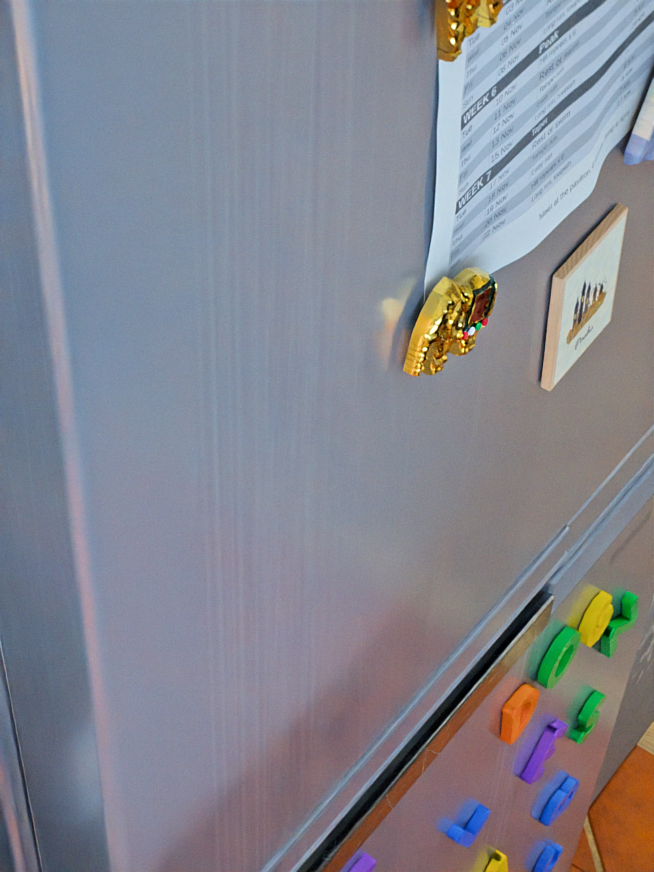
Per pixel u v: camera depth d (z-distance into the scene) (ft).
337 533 1.988
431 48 1.577
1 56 1.125
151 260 1.352
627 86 2.059
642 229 2.396
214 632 1.828
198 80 1.282
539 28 1.757
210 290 1.455
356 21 1.437
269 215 1.476
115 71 1.190
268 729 2.122
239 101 1.345
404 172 1.660
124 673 1.690
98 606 1.576
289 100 1.409
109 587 1.571
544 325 2.244
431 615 2.464
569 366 2.358
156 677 1.759
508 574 2.703
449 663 2.652
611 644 3.543
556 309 2.206
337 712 2.320
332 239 1.601
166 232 1.350
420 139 1.653
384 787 2.714
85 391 1.366
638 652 5.200
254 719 2.063
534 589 2.848
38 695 1.779
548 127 1.903
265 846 2.347
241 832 2.231
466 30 1.543
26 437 1.437
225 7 1.264
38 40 1.108
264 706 2.070
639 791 5.913
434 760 2.894
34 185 1.197
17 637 1.720
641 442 3.003
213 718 1.949
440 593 2.447
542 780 3.790
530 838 4.021
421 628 2.454
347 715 2.364
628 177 2.233
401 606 2.326
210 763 2.012
